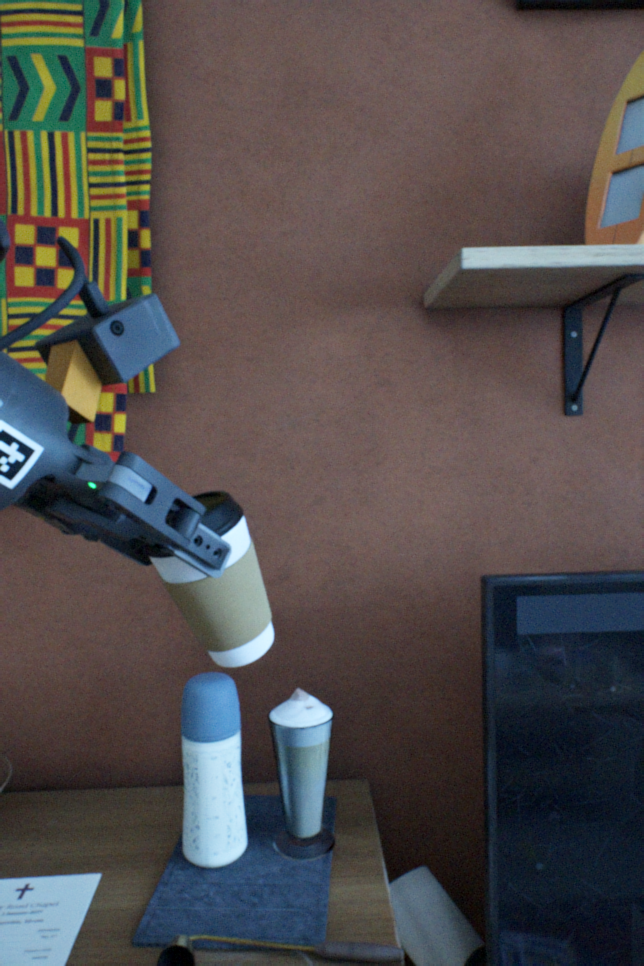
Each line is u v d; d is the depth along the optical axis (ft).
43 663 3.080
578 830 2.397
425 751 3.142
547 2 2.942
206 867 2.434
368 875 2.389
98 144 2.719
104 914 2.225
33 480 1.055
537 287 2.653
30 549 3.055
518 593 2.353
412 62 3.000
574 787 2.390
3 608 3.064
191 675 3.099
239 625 1.407
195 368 3.037
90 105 2.710
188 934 2.104
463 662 3.128
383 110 3.006
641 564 3.128
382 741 3.135
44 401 1.073
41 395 1.074
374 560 3.096
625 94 2.716
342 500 3.080
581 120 3.029
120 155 2.703
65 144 2.714
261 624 1.445
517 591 2.353
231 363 3.040
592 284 2.625
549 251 2.334
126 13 2.892
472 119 3.017
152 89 2.977
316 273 3.031
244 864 2.448
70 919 2.194
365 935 2.099
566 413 3.074
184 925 2.144
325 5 2.979
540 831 2.394
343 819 2.748
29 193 2.703
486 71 3.009
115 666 3.089
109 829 2.720
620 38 3.017
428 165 3.022
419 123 3.012
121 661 3.088
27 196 2.703
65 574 3.064
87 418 1.200
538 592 2.355
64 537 3.056
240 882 2.348
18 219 2.707
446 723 3.139
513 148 3.028
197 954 2.039
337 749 3.132
